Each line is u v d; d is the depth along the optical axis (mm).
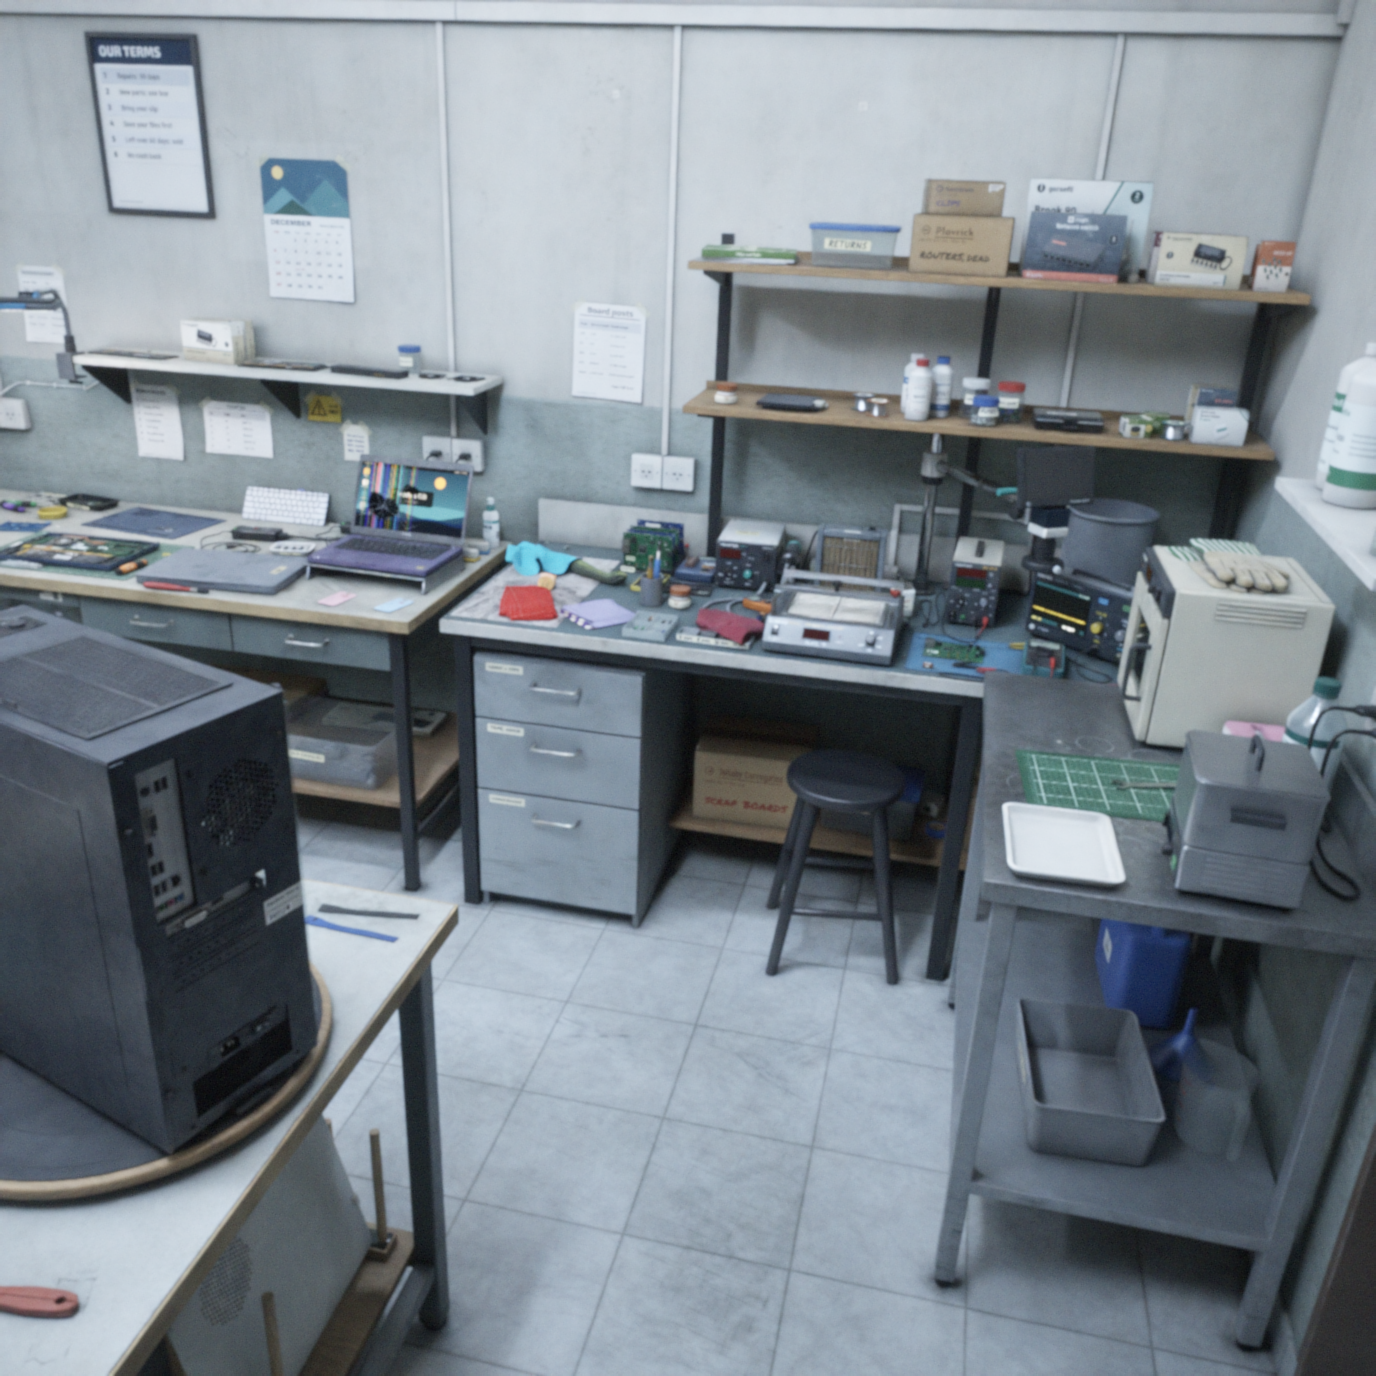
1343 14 2541
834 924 3100
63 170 3353
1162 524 3053
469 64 3012
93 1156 1230
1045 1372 1953
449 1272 2086
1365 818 1835
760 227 3003
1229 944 2589
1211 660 2109
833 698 3428
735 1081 2551
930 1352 1979
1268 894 1703
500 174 3095
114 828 1075
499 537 3473
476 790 3000
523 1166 2313
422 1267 1911
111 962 1155
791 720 3483
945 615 2889
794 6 2788
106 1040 1209
